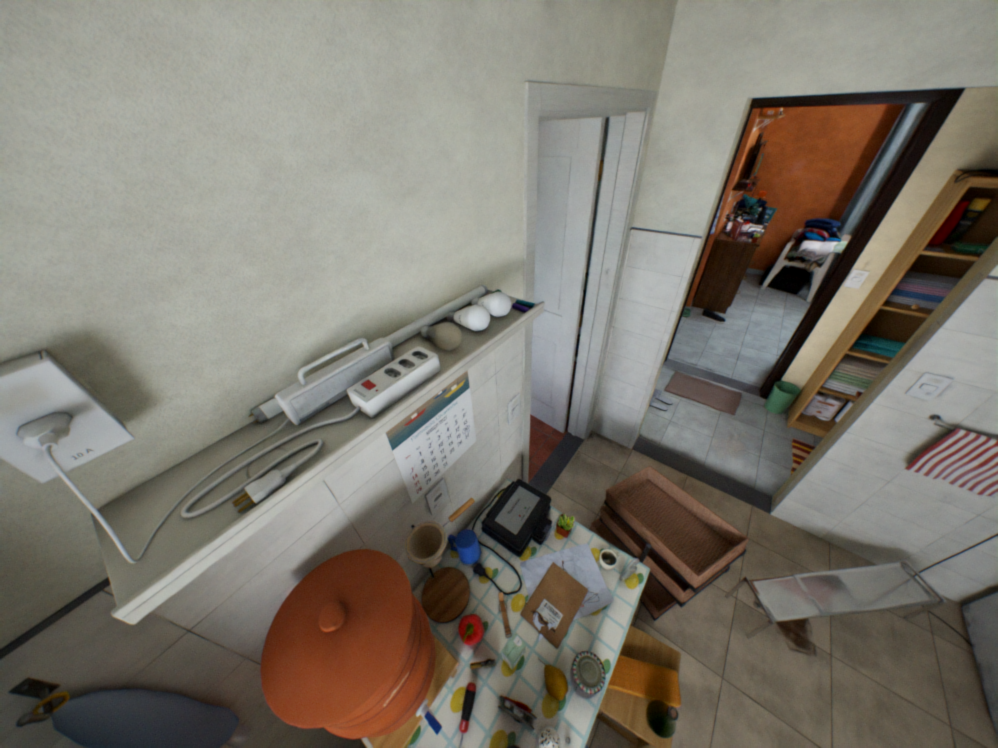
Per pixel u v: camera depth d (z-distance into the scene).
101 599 0.459
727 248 3.804
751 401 2.918
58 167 0.312
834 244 4.028
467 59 0.621
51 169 0.310
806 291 4.581
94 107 0.316
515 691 0.952
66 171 0.317
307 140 0.465
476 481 1.308
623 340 2.117
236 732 0.713
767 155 4.383
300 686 0.551
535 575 1.192
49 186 0.312
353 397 0.536
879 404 1.480
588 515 2.151
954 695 1.427
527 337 1.198
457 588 1.158
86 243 0.342
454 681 0.974
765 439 2.581
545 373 2.500
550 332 2.253
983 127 1.635
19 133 0.290
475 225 0.796
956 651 1.542
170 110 0.355
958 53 0.948
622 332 2.093
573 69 0.884
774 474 2.333
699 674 1.521
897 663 1.519
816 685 1.474
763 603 1.536
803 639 1.604
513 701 0.885
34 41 0.280
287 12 0.401
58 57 0.292
